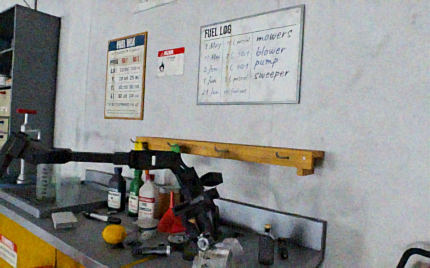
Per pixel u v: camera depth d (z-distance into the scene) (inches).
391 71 32.28
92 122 67.89
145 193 41.35
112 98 62.81
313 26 37.65
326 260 36.03
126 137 60.21
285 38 39.47
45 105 77.10
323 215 36.40
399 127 31.73
